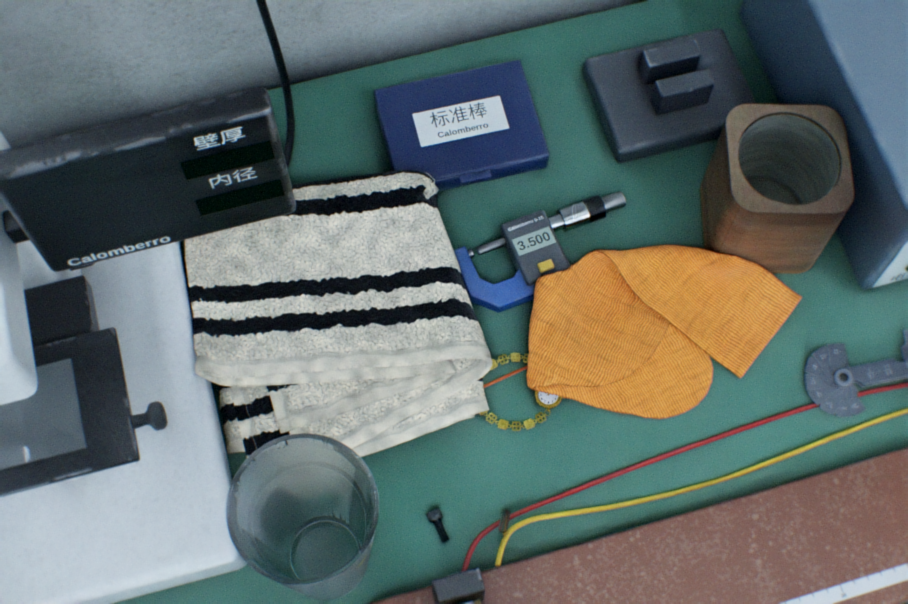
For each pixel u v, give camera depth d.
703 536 0.837
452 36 1.028
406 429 0.869
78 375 0.767
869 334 0.913
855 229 0.897
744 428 0.882
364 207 0.910
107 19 0.887
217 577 0.846
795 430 0.885
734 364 0.899
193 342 0.868
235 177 0.637
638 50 0.986
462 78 0.977
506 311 0.922
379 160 0.973
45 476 0.742
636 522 0.859
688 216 0.952
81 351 0.774
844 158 0.857
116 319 0.873
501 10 1.013
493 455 0.879
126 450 0.748
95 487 0.825
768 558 0.831
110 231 0.652
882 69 0.851
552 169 0.969
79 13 0.873
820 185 0.902
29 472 0.743
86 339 0.777
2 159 0.581
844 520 0.841
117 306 0.877
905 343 0.910
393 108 0.966
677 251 0.914
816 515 0.842
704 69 0.946
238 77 0.997
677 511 0.862
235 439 0.876
